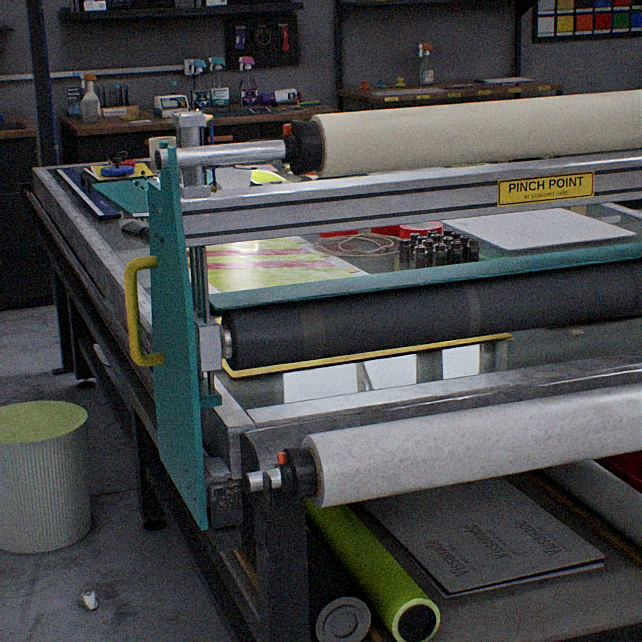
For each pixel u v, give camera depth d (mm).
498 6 7340
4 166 5963
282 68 7001
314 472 1990
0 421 3649
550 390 2275
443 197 2187
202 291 2082
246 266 3149
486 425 2074
